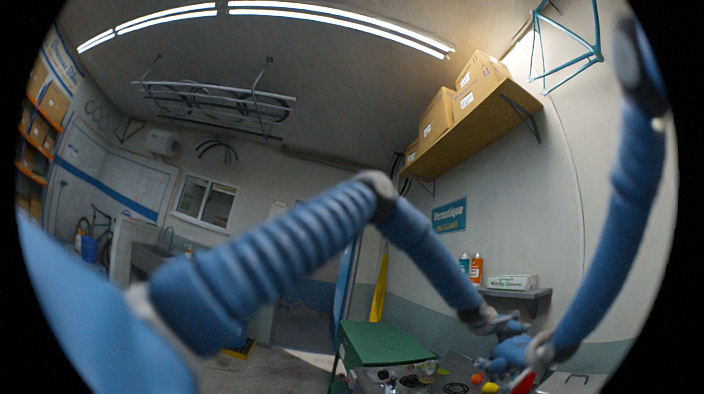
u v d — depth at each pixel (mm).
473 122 965
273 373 1413
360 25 1029
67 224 1011
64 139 888
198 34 1137
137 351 52
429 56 1202
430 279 404
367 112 1928
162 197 2266
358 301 2406
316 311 3853
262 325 2061
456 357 779
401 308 1642
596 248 109
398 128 2070
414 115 1830
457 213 1308
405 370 751
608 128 300
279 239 240
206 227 2279
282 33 1197
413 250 397
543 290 456
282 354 1898
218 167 2614
